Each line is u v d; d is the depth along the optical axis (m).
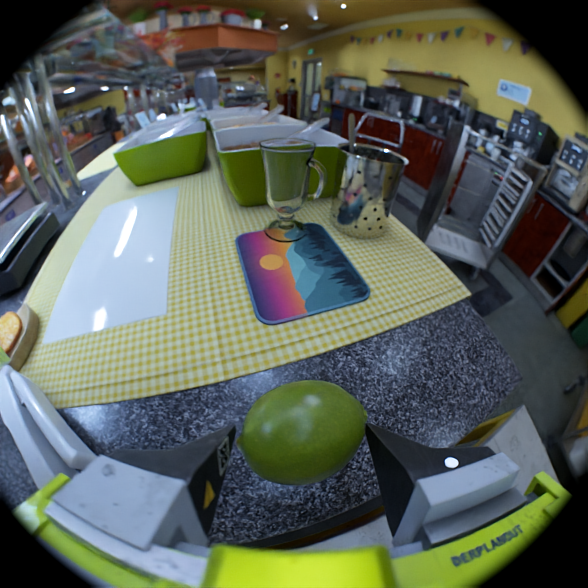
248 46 2.429
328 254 0.333
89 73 0.426
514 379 0.197
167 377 0.207
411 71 2.213
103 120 2.681
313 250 0.338
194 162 0.540
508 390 0.189
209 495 0.067
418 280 0.307
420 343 0.239
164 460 0.065
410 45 2.066
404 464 0.062
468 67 1.521
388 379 0.212
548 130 0.875
